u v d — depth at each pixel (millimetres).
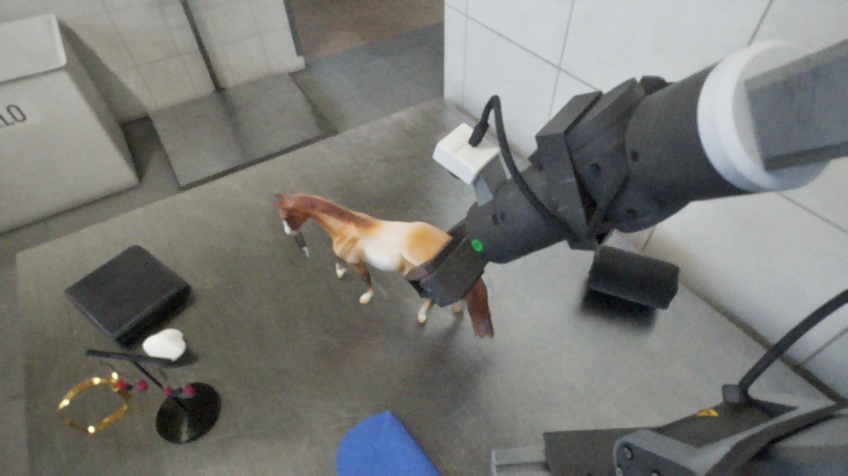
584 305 516
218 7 2181
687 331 492
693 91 181
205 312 514
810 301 438
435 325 500
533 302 519
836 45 134
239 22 2274
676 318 504
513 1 599
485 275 546
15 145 1606
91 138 1728
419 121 766
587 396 445
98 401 446
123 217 618
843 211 383
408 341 487
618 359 471
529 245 317
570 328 496
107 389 454
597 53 523
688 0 415
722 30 402
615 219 263
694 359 470
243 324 503
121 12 1983
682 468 211
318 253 572
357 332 495
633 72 494
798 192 406
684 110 183
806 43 355
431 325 500
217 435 423
